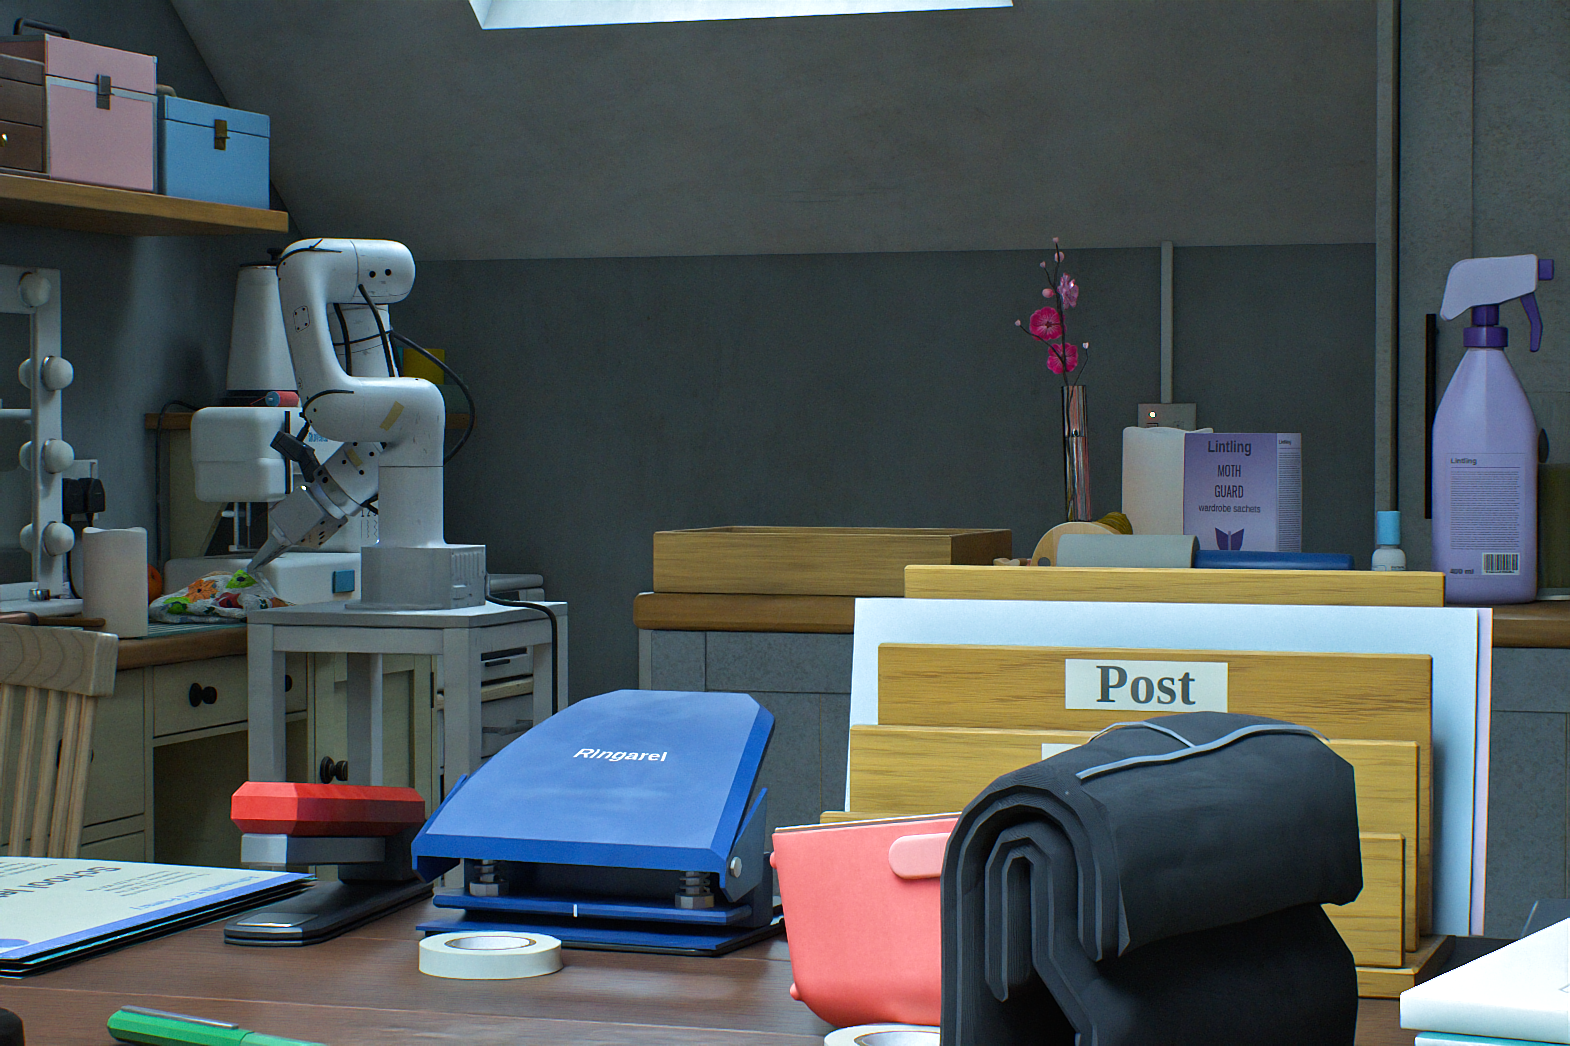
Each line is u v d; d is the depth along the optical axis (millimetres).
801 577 2446
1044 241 4859
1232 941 832
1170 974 807
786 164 4830
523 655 4994
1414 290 3836
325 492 4103
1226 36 4429
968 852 800
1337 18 4360
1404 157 3835
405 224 5131
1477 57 3812
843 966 934
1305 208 4685
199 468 4265
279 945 1120
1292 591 1120
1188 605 1127
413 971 1070
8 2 4382
